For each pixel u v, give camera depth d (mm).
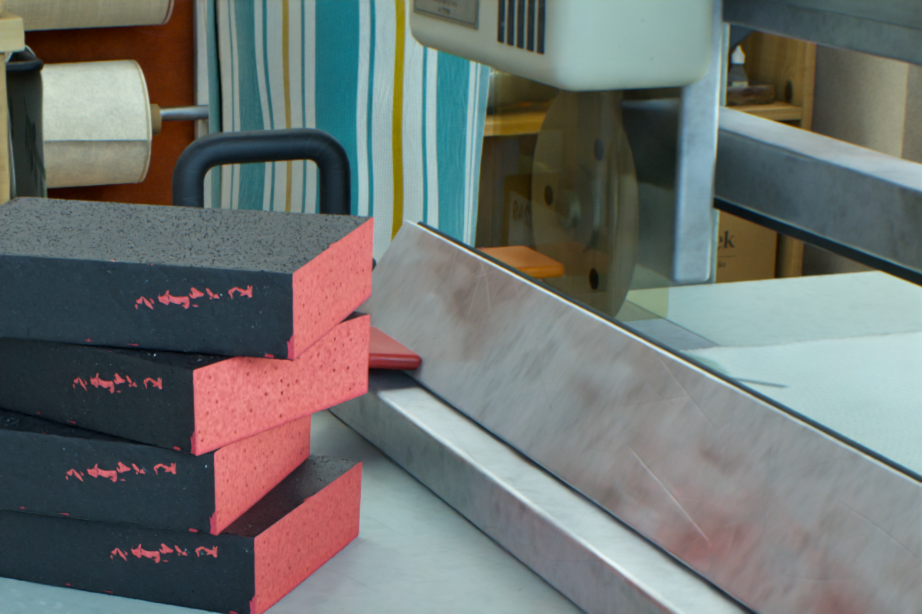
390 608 548
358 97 1997
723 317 824
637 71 720
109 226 569
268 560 544
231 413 533
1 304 545
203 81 3967
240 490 549
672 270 776
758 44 4068
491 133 3801
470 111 2042
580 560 539
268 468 566
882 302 843
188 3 3945
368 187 2030
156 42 3951
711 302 846
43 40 3895
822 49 4185
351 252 559
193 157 824
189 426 525
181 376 522
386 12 1971
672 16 717
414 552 586
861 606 460
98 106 3714
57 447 547
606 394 581
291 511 554
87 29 3910
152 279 529
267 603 548
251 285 520
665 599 501
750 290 864
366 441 681
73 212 587
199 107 3856
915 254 685
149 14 3726
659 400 559
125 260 532
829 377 740
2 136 2035
